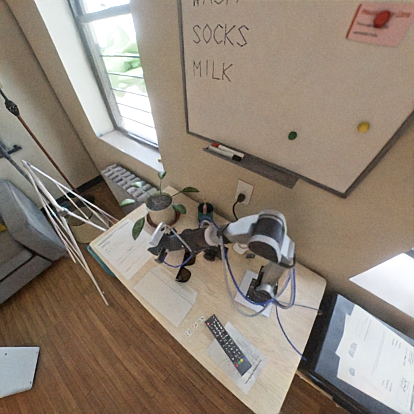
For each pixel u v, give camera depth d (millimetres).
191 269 707
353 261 562
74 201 1946
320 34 273
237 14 325
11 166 1352
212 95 498
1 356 779
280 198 600
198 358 514
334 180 436
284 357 516
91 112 1223
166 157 895
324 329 546
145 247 768
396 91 258
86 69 1045
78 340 1085
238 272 703
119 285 1346
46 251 1204
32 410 827
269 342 544
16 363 845
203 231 463
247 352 526
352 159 377
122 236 803
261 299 598
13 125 1227
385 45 230
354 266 572
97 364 1006
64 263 1446
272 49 335
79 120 1378
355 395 417
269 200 639
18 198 1214
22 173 1350
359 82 284
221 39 379
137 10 448
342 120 342
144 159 1129
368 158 354
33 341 1055
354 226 483
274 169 522
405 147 301
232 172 667
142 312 1225
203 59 439
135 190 1182
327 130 374
